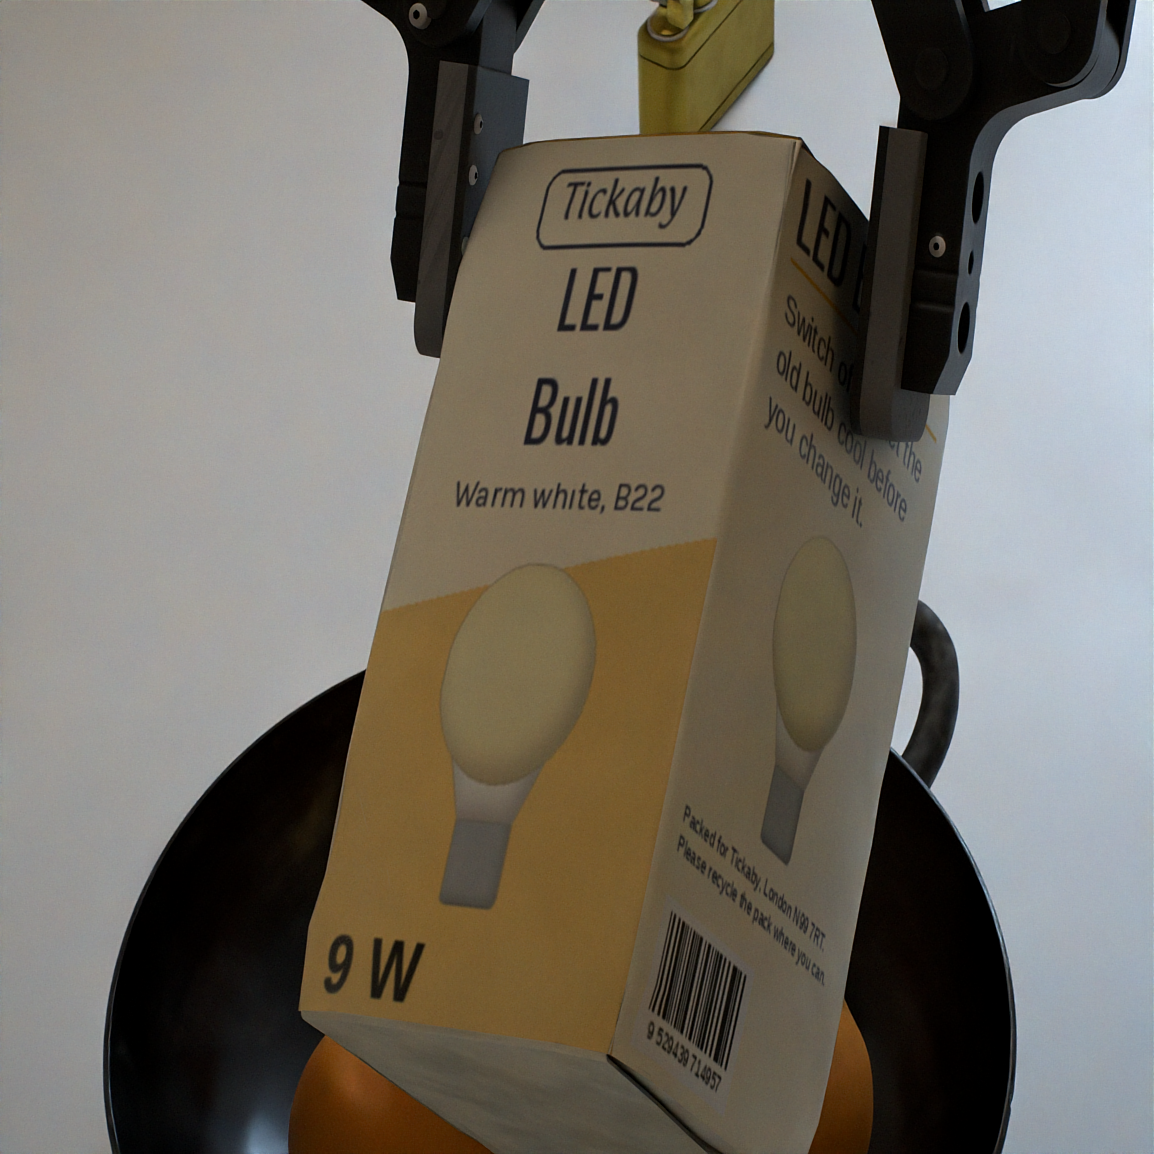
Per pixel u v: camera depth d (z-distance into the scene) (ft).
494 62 1.721
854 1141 2.110
